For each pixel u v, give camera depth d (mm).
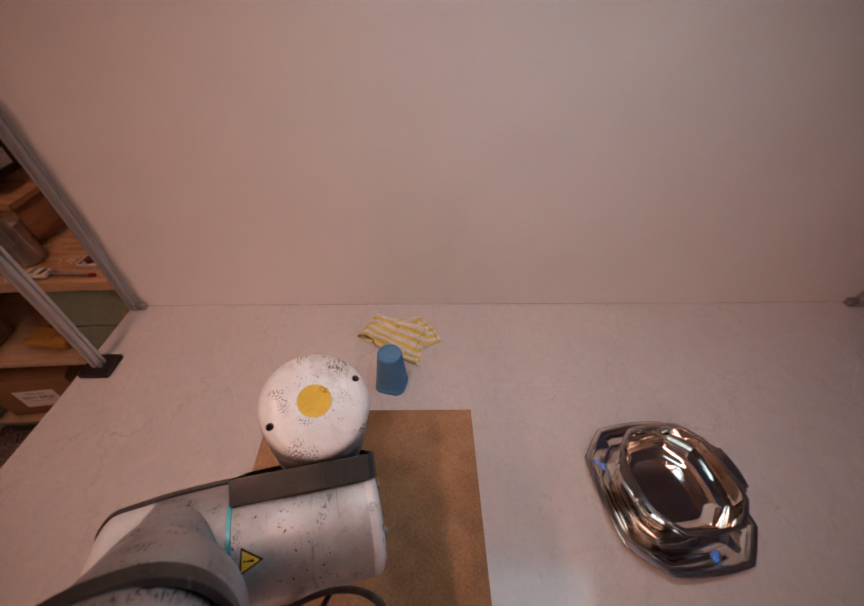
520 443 752
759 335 960
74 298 1201
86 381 851
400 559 607
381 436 757
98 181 793
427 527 640
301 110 705
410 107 705
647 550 609
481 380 859
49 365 1434
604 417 794
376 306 1028
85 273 1154
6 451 1680
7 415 1680
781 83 690
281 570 296
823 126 741
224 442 750
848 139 759
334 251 917
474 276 974
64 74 667
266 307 1023
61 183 796
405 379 838
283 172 784
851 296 1036
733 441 758
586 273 972
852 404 822
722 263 956
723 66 669
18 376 1554
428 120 720
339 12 610
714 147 762
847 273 983
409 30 626
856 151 775
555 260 943
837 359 908
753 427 780
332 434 333
